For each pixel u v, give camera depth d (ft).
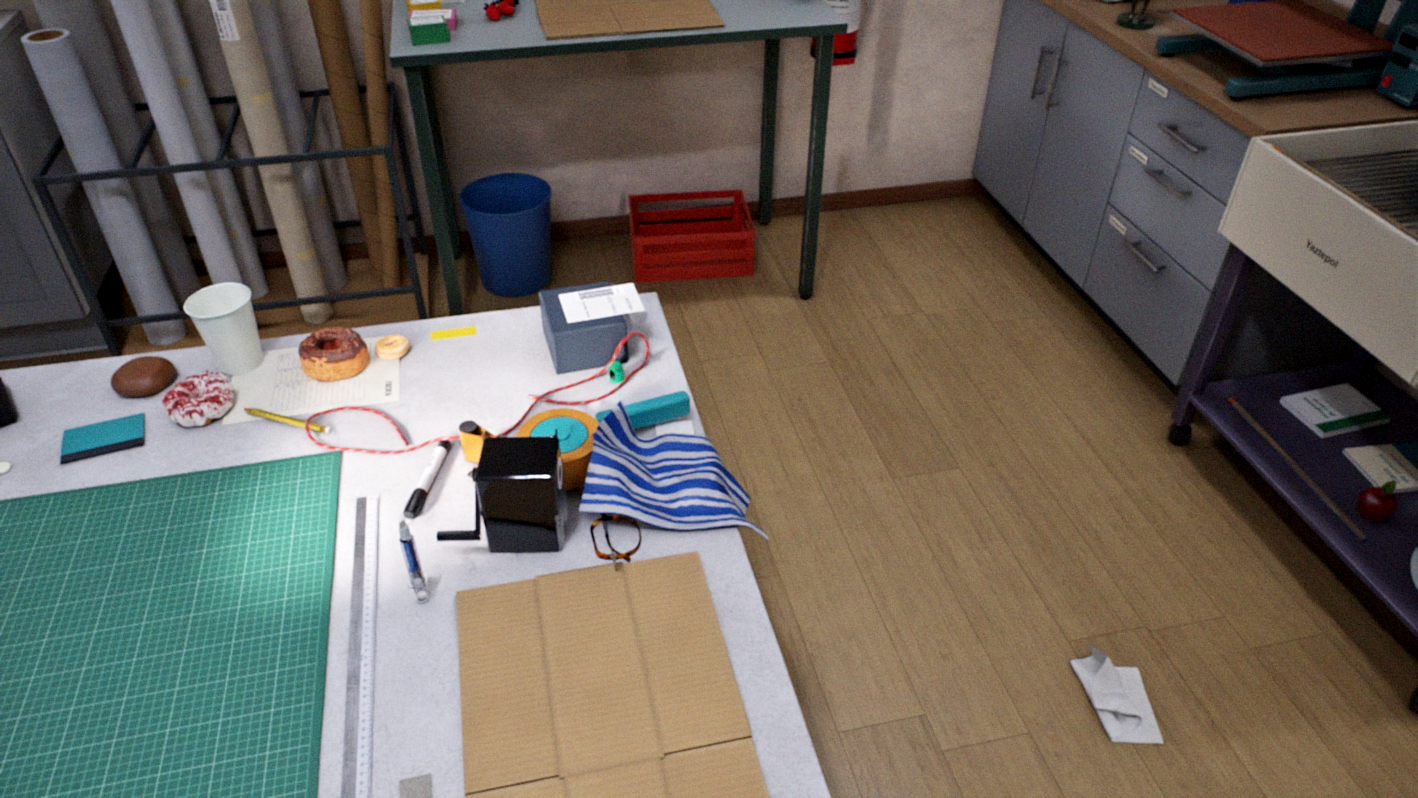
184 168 8.659
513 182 10.773
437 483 4.237
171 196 10.402
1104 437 8.990
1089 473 8.620
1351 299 6.639
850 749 6.547
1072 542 7.990
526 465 3.722
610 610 3.680
